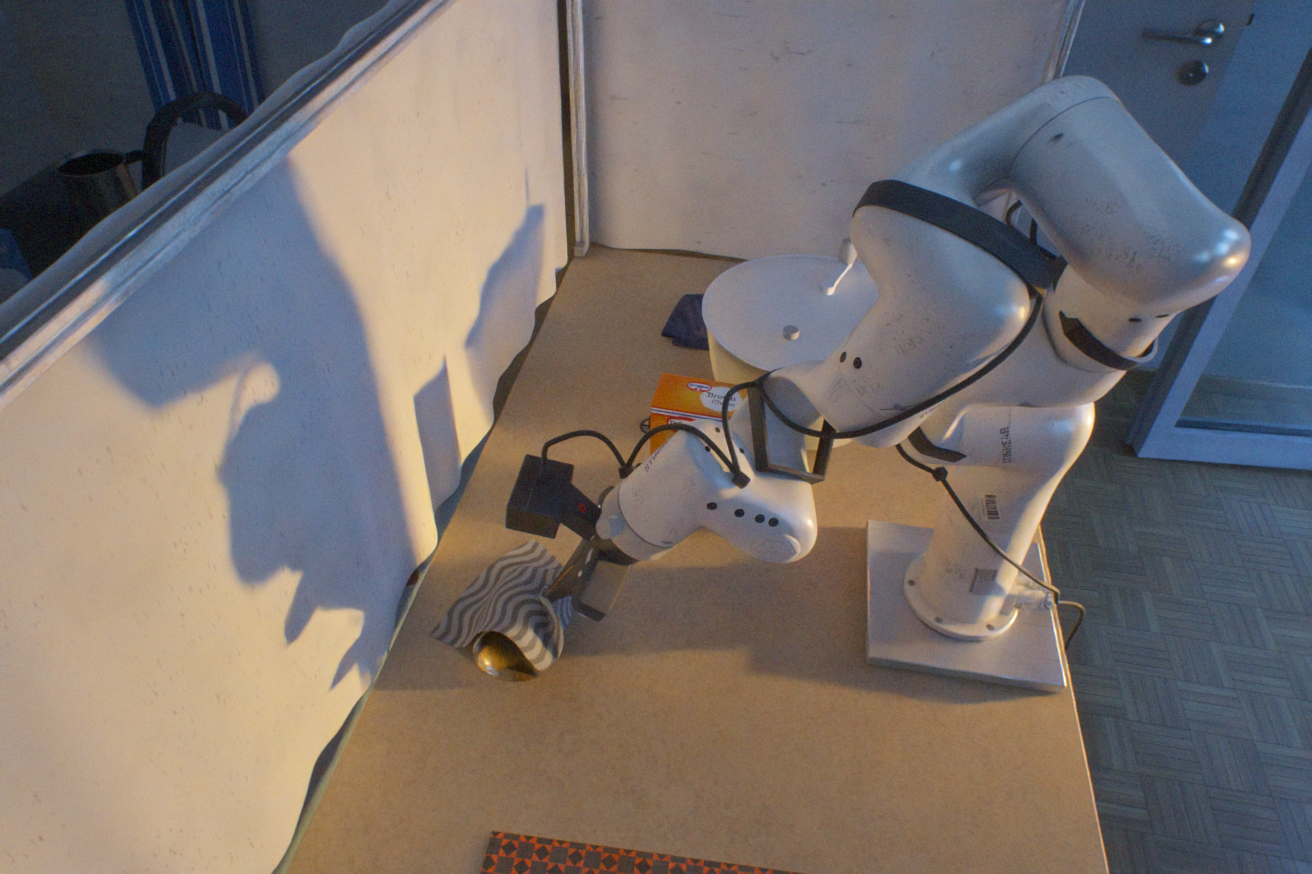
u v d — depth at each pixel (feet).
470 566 3.558
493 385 4.317
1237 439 7.785
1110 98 1.984
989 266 1.925
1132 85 6.461
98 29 8.469
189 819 2.222
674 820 2.816
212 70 8.183
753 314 3.868
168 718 2.095
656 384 4.441
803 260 4.233
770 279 4.081
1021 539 3.023
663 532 2.562
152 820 2.034
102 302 1.578
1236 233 1.846
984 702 3.153
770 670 3.231
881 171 4.869
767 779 2.924
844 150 4.847
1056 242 2.018
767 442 2.523
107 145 9.274
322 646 2.816
